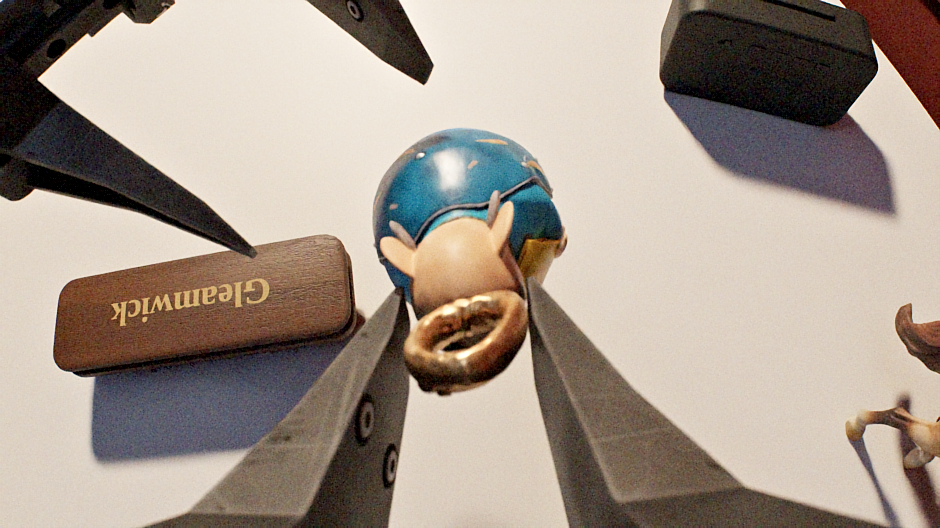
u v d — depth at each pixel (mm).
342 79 375
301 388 294
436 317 98
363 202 336
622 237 321
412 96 366
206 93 377
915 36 454
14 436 285
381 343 95
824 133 348
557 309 100
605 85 366
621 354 295
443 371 83
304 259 275
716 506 55
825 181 333
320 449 74
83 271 326
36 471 277
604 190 334
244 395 293
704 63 329
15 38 118
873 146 343
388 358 97
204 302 268
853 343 291
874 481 260
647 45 380
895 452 265
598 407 76
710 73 335
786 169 337
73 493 272
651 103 359
